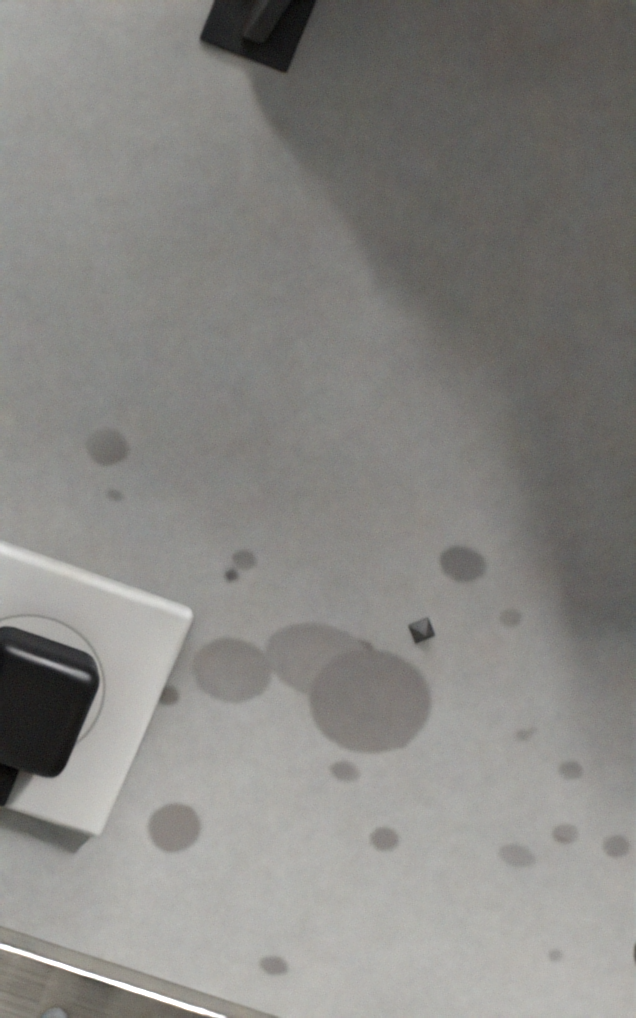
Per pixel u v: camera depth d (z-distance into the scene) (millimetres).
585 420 624
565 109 594
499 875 672
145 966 679
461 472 628
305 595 640
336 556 636
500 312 613
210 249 604
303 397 619
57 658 612
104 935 675
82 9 582
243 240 604
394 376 618
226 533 632
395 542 635
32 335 611
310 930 677
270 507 630
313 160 597
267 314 611
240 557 635
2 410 618
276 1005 685
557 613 644
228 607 640
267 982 683
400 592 640
